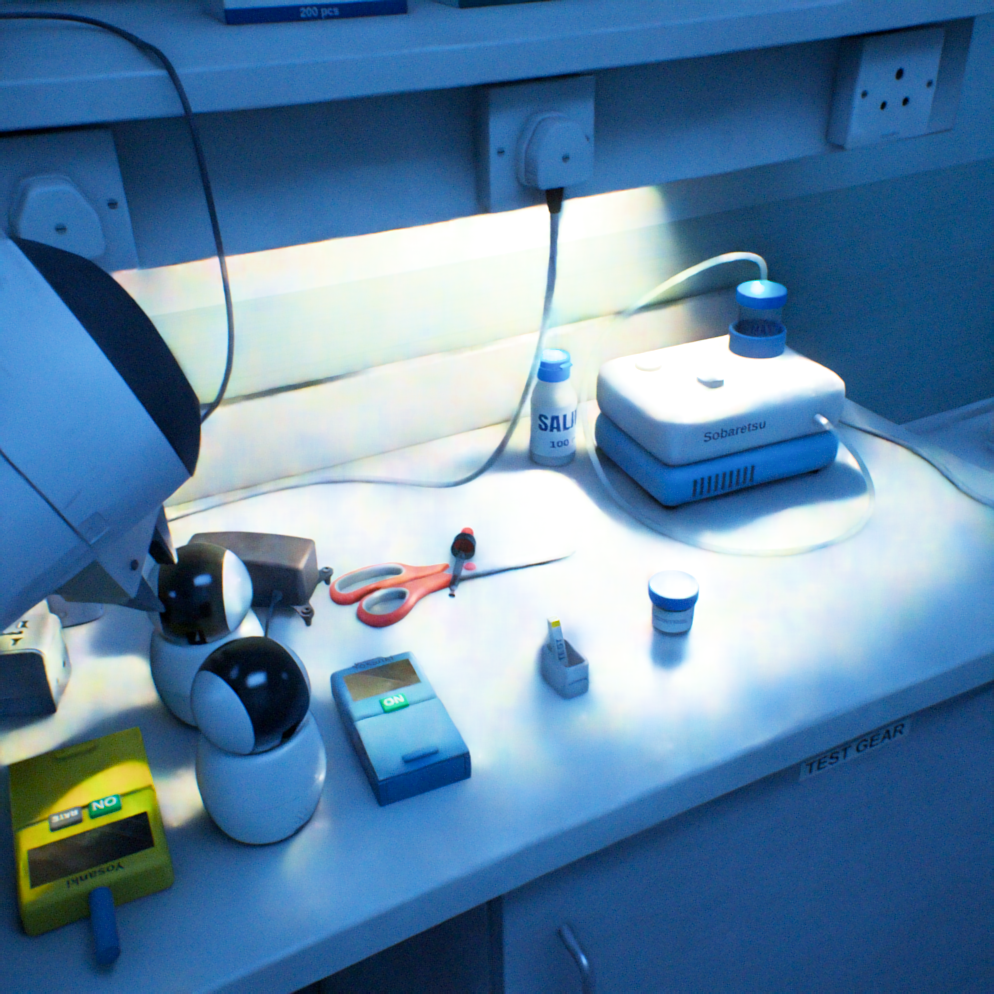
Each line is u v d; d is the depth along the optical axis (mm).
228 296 681
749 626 902
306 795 699
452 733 764
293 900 680
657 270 1252
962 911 1089
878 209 1371
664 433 1007
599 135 848
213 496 1089
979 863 1064
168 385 419
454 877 693
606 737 794
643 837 802
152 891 683
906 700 850
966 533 1018
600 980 851
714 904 882
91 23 756
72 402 395
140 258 727
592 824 735
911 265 1441
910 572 966
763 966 958
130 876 671
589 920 813
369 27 777
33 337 397
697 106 878
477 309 1162
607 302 1238
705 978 922
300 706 677
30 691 814
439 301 1136
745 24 813
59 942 661
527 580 960
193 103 658
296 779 689
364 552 1001
